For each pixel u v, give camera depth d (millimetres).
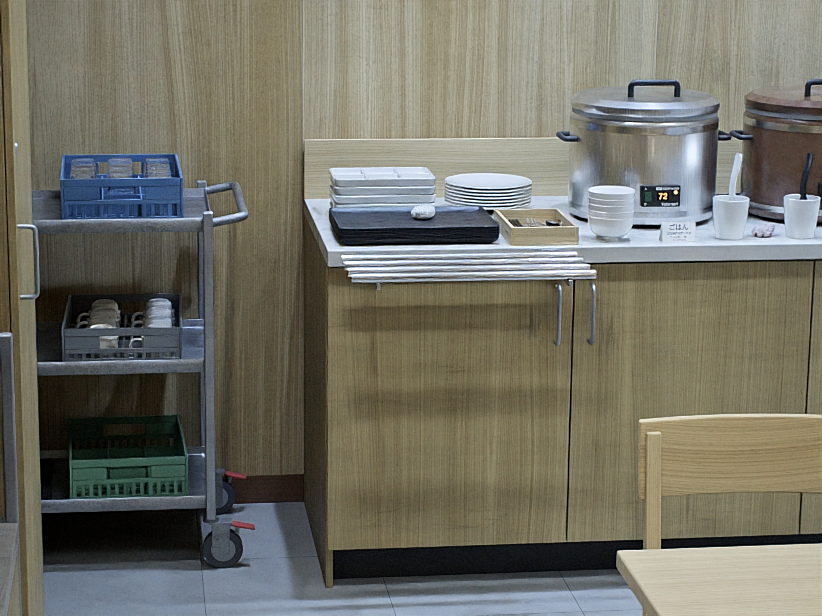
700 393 5081
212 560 5205
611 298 4995
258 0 5415
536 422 5041
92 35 5379
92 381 5586
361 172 5339
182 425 5647
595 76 5579
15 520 3925
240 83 5457
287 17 5435
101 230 4989
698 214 5194
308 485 5561
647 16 5561
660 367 5052
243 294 5587
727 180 5671
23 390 4083
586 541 5213
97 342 5071
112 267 5523
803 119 5167
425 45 5499
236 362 5627
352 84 5497
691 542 5252
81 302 5433
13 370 3875
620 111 5102
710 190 5224
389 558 5154
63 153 5438
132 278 5537
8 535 2904
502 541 5100
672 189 5121
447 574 5184
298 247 5578
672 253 4967
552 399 5034
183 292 5564
